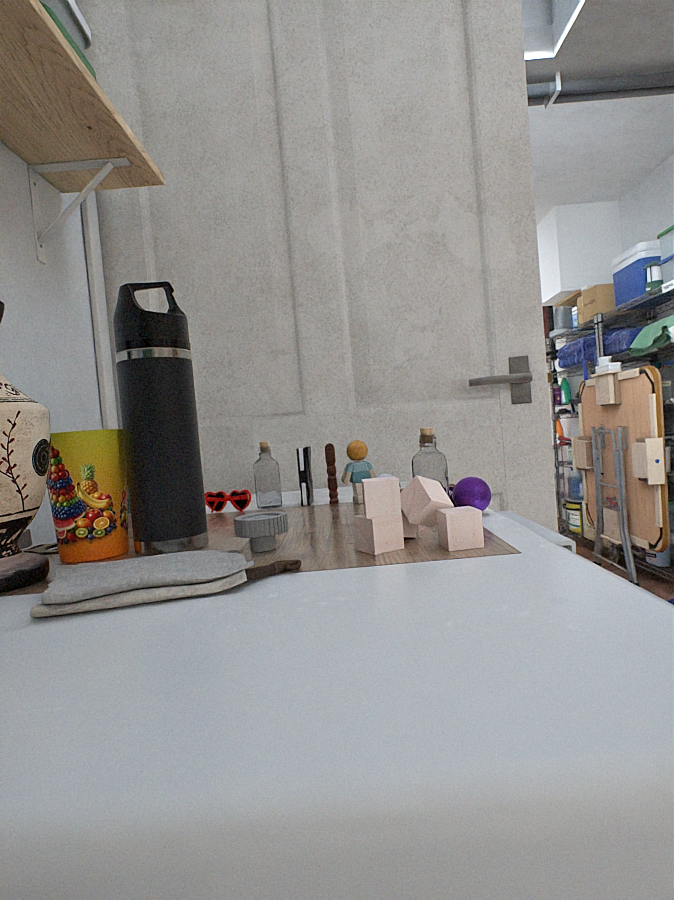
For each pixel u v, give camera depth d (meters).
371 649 0.256
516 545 0.442
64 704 0.225
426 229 1.149
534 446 1.153
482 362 1.161
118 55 1.154
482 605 0.304
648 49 2.137
